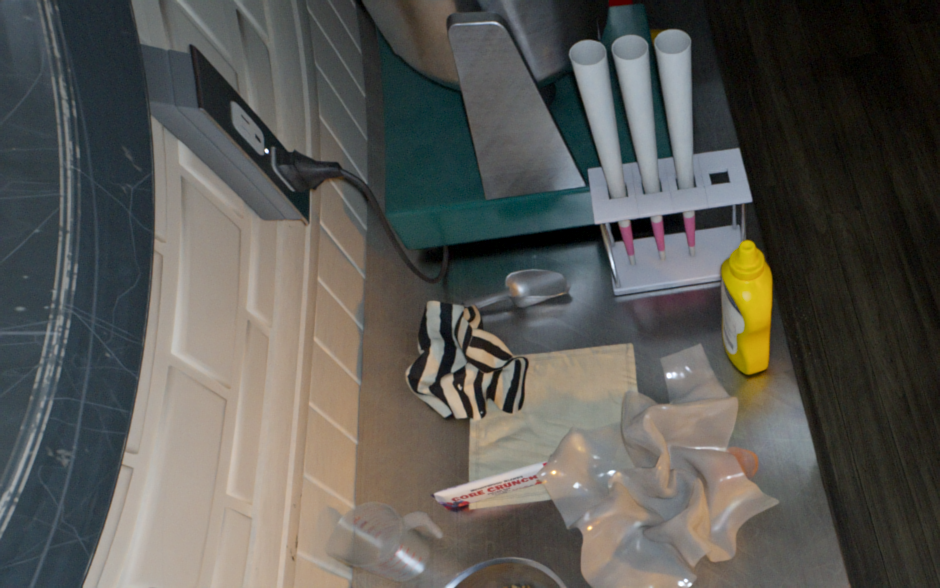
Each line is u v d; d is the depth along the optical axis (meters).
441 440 0.855
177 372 0.593
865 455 1.852
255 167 0.695
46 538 0.233
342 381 0.848
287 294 0.758
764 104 2.406
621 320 0.927
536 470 0.792
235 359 0.667
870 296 2.067
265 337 0.713
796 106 2.400
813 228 2.177
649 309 0.935
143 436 0.555
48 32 0.302
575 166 0.879
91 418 0.251
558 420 0.865
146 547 0.533
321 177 0.738
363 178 1.031
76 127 0.289
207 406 0.614
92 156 0.288
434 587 0.779
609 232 0.937
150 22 0.725
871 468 1.837
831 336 2.011
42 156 0.280
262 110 0.819
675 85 0.705
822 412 1.908
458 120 0.962
